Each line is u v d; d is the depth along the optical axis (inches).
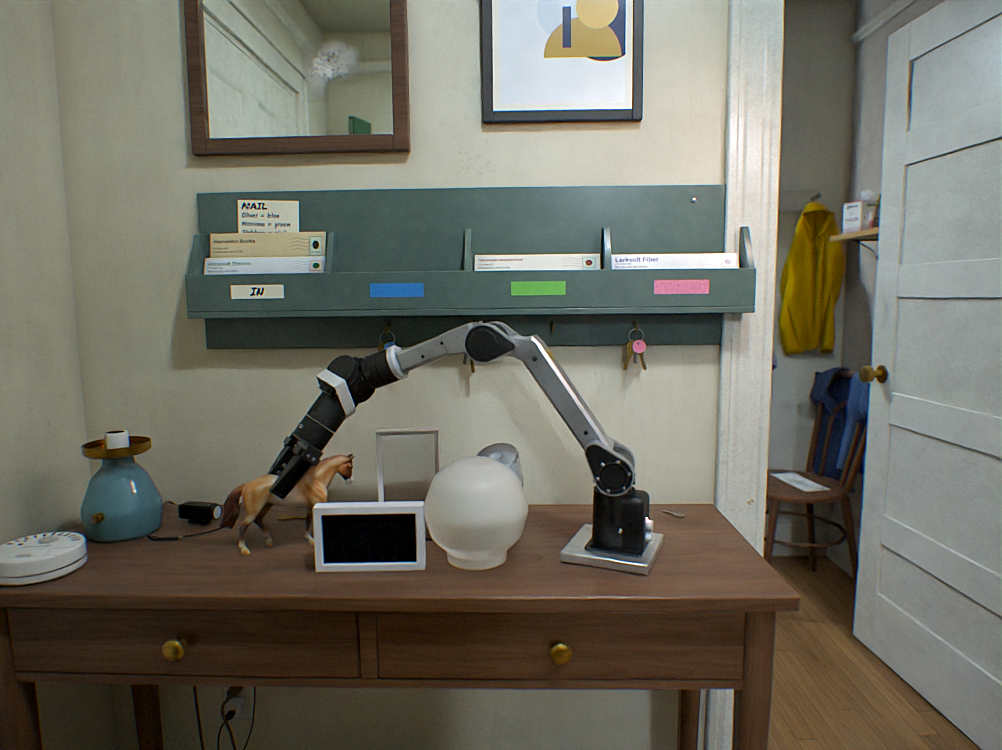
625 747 54.40
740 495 50.70
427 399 51.03
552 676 36.48
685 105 47.75
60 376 49.14
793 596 34.68
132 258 50.21
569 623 36.05
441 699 54.26
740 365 49.41
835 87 107.35
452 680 36.74
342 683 36.94
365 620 36.41
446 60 47.77
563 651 35.16
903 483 78.78
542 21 46.67
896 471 80.10
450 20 47.40
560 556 39.59
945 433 70.95
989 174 64.47
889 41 78.95
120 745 55.62
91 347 51.19
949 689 70.47
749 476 50.49
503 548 38.13
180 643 35.92
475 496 37.04
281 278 47.05
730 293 46.39
